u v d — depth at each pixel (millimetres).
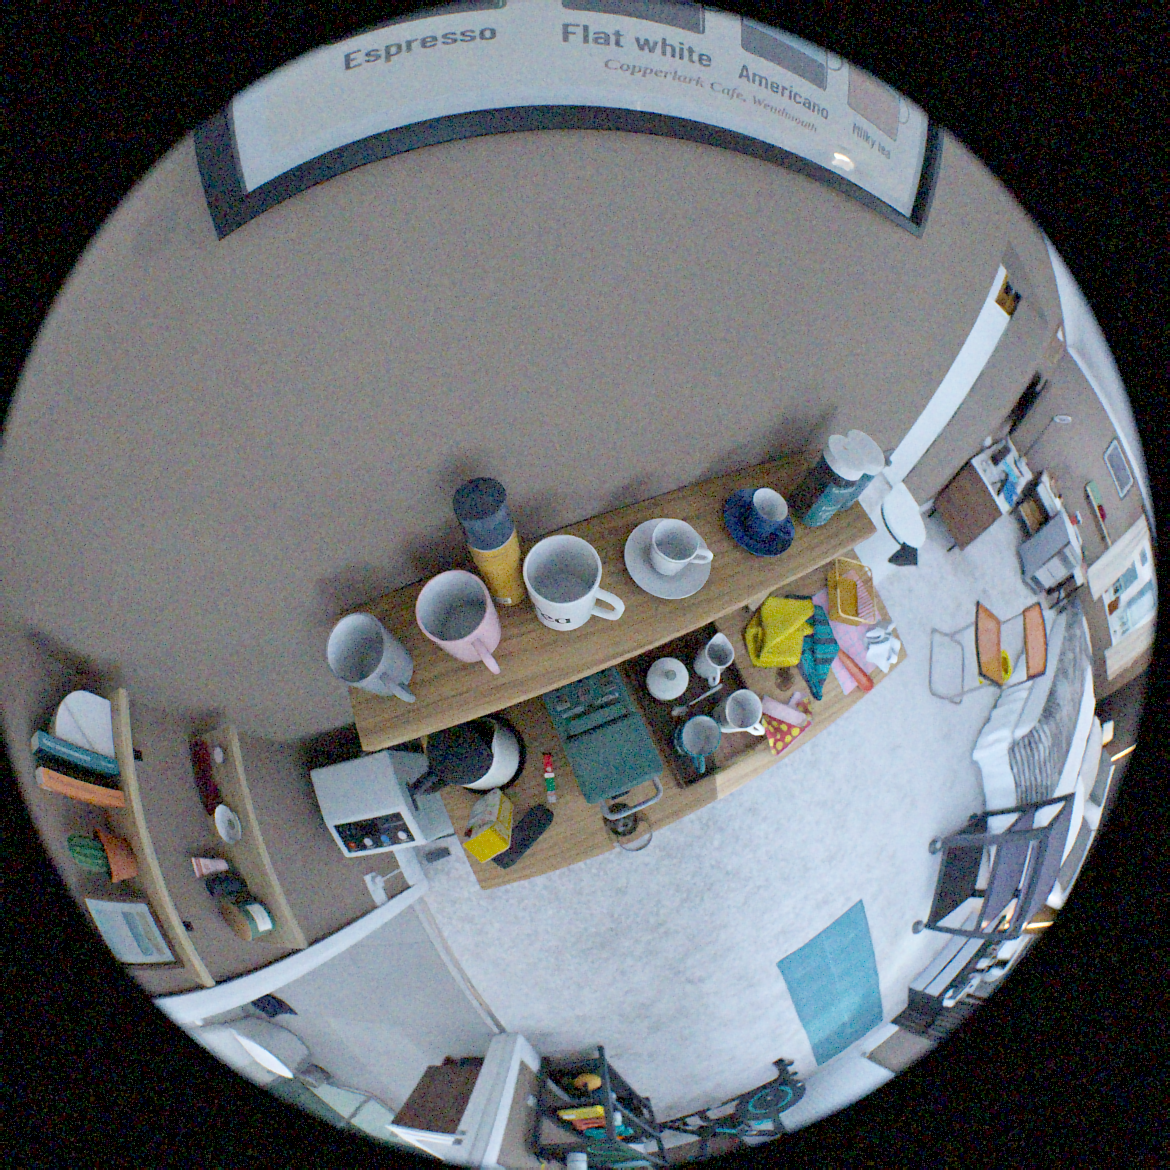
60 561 135
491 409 349
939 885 958
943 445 1598
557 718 634
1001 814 928
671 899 1346
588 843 738
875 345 418
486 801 695
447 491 422
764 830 1457
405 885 1210
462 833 744
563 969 1191
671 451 516
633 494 577
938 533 2120
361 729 462
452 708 477
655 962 1194
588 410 398
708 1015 988
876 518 1546
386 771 942
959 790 1346
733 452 574
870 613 934
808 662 873
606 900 1359
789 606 936
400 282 204
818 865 1338
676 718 844
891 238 218
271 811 743
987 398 1086
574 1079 698
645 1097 623
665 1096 612
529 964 1203
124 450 152
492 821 602
